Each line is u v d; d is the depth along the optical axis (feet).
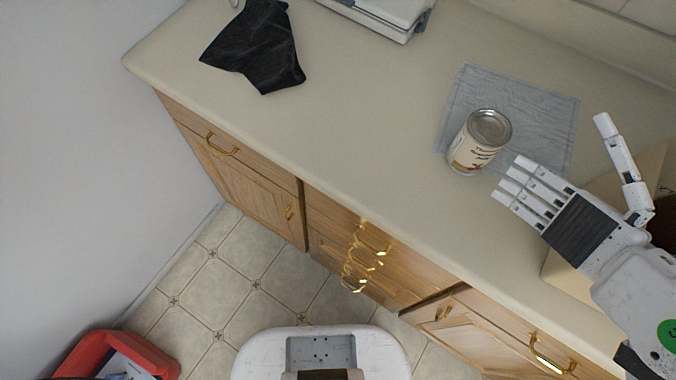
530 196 1.658
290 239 4.553
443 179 2.283
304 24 2.799
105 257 3.681
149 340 4.578
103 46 2.475
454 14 2.887
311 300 4.826
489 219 2.181
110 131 2.898
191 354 4.525
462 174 2.292
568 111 2.522
